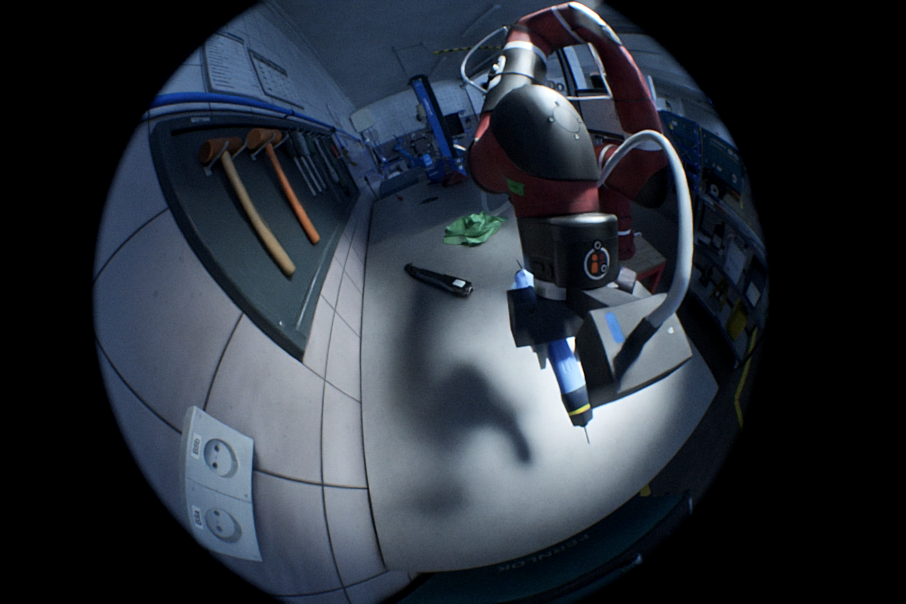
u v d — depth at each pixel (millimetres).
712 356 425
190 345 121
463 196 1034
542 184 132
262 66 246
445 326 481
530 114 109
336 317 503
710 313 507
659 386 192
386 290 663
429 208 1061
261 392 205
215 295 181
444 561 134
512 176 154
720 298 469
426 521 201
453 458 275
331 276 558
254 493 100
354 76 2828
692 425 94
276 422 203
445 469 265
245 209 239
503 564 145
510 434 274
